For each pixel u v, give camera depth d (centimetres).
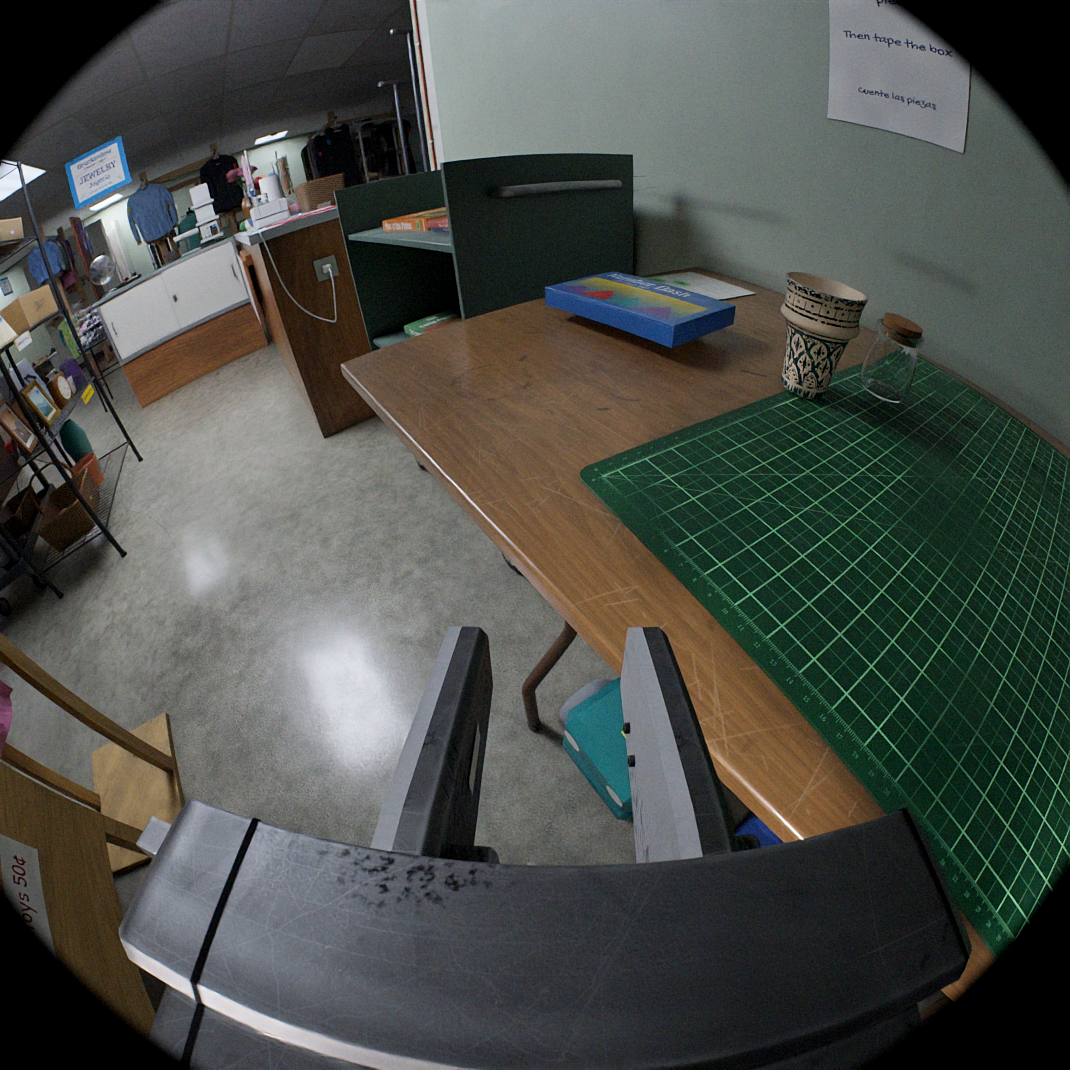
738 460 31.0
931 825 12.0
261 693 99.5
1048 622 17.0
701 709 18.8
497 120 93.6
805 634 20.5
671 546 25.6
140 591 126.5
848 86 32.7
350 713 95.9
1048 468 28.1
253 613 118.2
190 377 271.2
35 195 184.9
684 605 23.0
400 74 347.9
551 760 86.3
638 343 47.5
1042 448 30.7
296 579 126.9
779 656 19.8
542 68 71.7
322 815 78.0
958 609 19.6
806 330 32.1
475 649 9.3
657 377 41.3
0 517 127.5
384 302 123.9
